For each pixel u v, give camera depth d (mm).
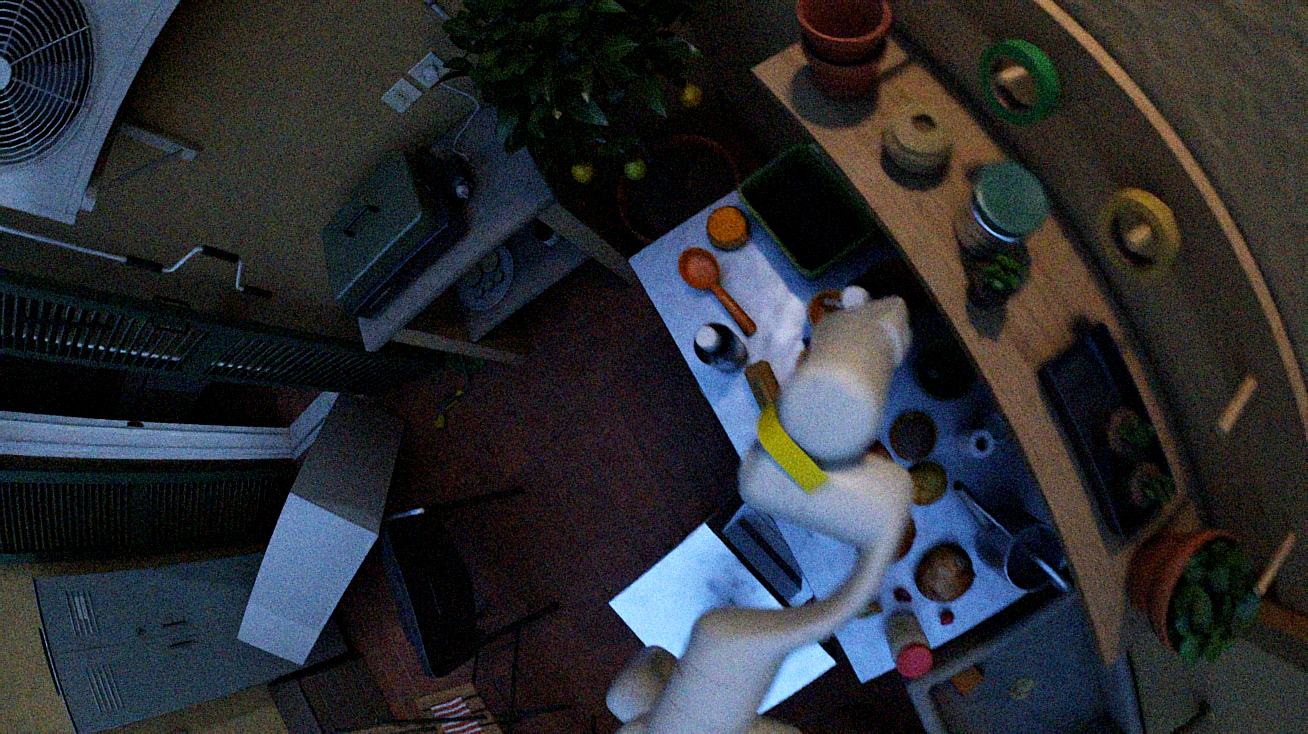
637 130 1108
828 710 1409
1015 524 565
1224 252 171
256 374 1511
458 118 1209
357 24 792
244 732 1506
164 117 649
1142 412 304
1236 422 218
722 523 1055
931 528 691
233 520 2077
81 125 374
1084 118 255
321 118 953
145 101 582
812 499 333
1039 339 375
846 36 418
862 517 315
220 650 1461
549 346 1940
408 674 2046
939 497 671
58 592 844
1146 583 262
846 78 408
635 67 837
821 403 307
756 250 845
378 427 1944
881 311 430
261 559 1967
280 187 1047
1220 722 216
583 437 1845
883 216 440
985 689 725
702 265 869
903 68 443
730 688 316
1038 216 314
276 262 1262
